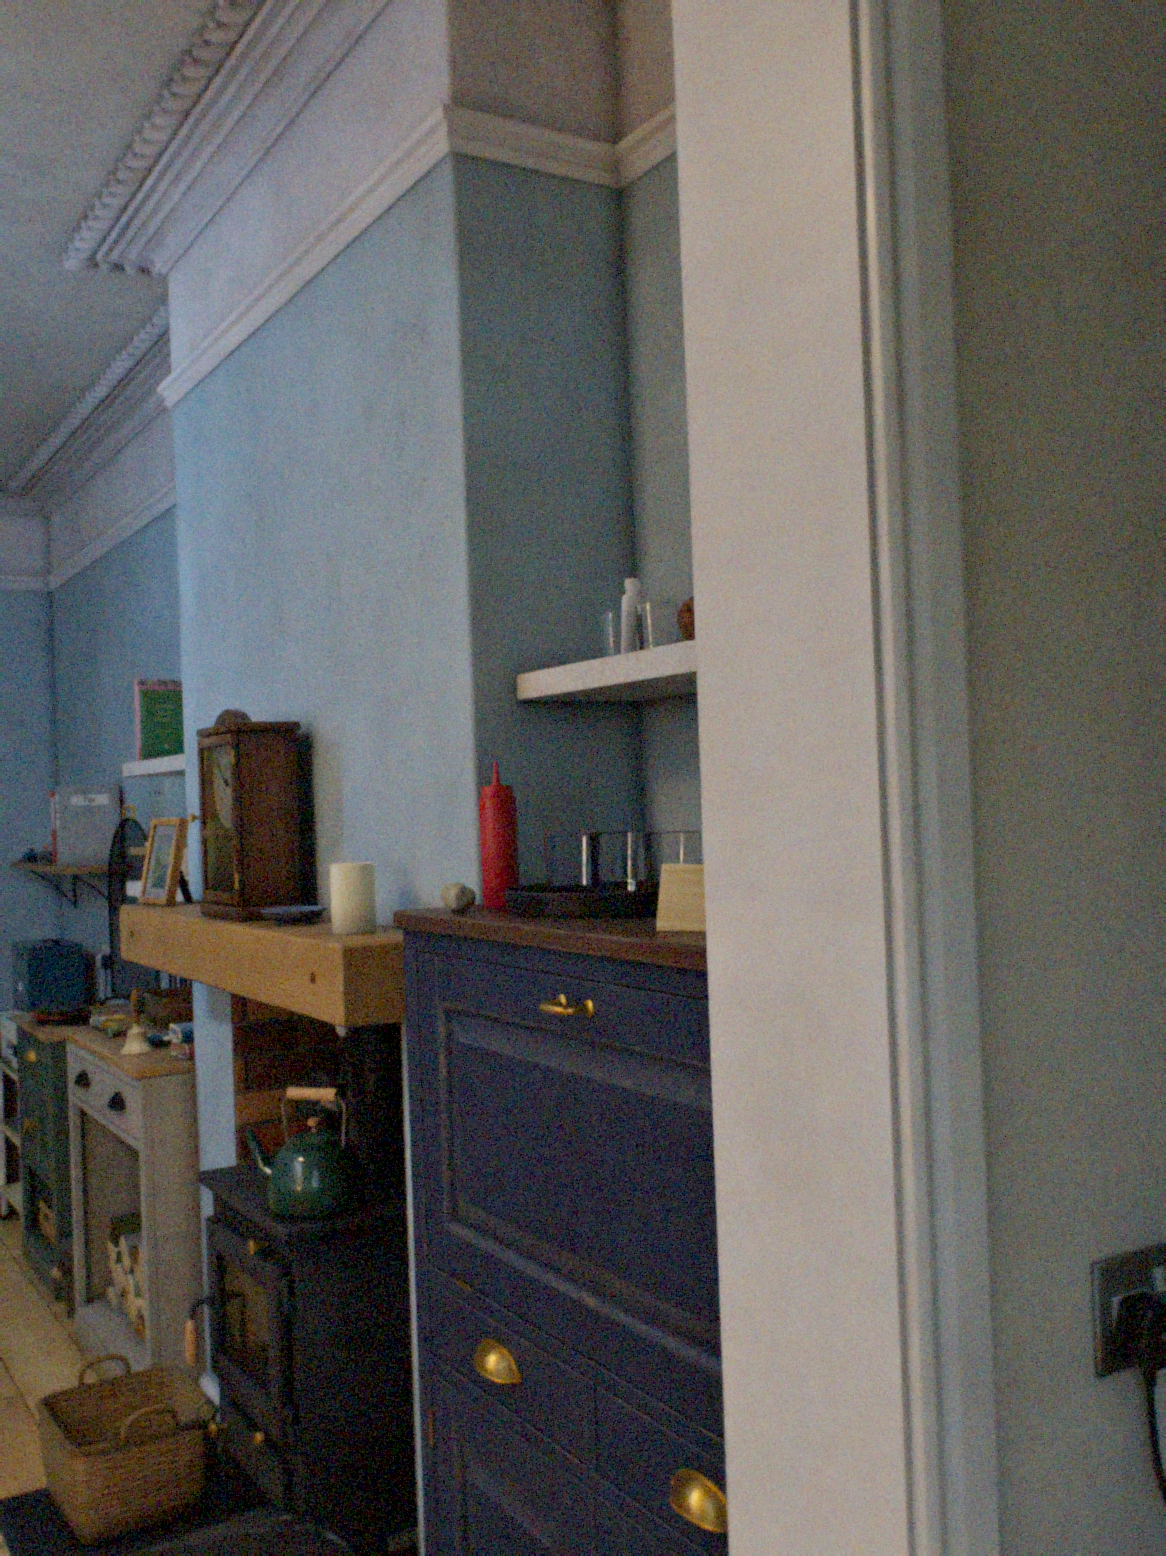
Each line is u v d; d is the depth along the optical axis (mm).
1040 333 1077
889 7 987
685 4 1144
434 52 2157
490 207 2149
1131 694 1121
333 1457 2505
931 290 990
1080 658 1091
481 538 2127
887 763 980
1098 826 1097
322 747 2627
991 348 1050
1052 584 1077
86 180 3055
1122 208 1131
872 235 978
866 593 984
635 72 2232
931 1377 970
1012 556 1055
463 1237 1904
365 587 2437
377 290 2361
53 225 3280
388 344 2329
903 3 986
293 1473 2513
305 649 2688
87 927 5664
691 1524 1467
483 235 2142
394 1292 2572
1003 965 1039
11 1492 3080
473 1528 1904
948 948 983
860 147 986
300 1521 1561
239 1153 3130
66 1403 3093
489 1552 1865
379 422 2368
